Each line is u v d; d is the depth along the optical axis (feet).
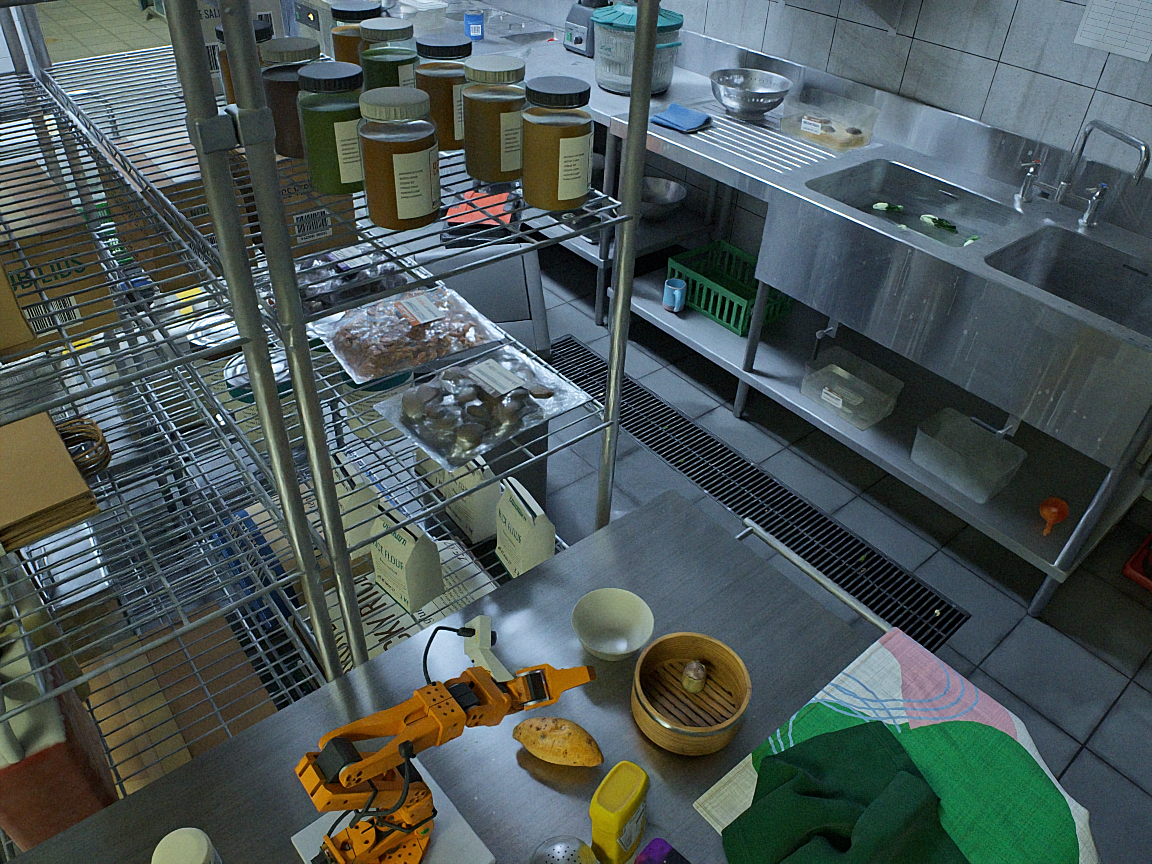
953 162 8.471
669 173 11.907
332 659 3.649
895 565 7.785
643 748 3.353
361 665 3.601
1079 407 6.259
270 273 2.541
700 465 8.817
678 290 9.833
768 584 4.090
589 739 3.232
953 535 8.141
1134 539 8.203
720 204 11.365
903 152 8.684
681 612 3.926
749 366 9.046
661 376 10.107
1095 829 5.761
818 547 7.993
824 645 3.807
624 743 3.367
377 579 4.780
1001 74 7.821
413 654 3.662
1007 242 6.983
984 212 7.879
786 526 8.678
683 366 10.305
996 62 7.814
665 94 9.872
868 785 3.239
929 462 8.006
